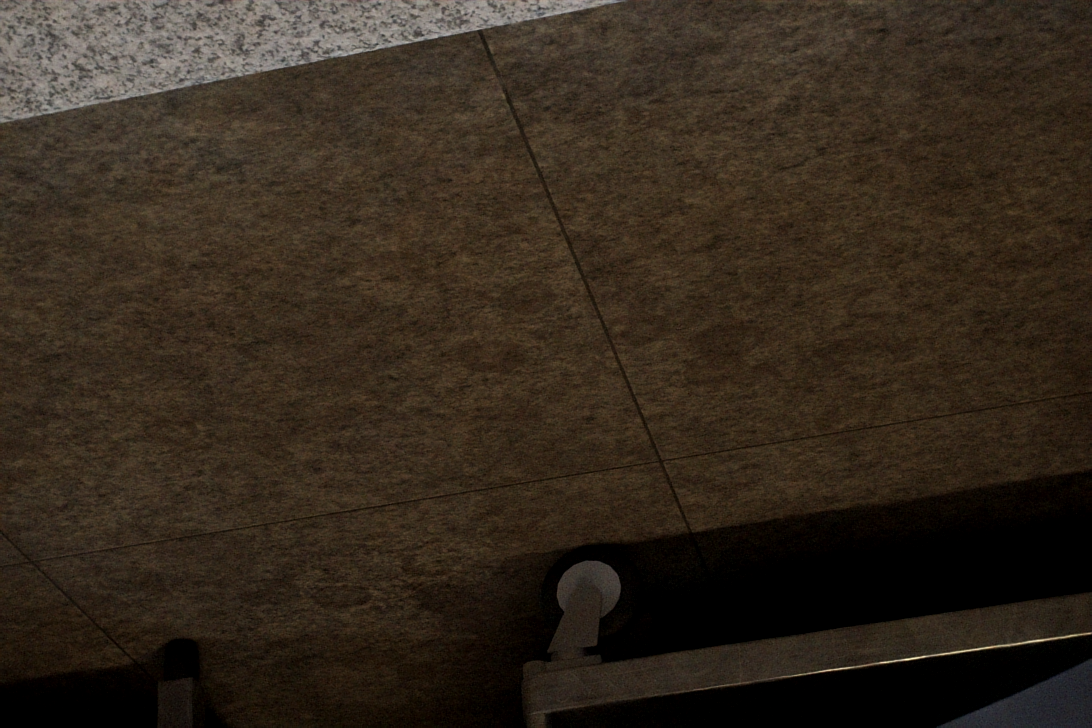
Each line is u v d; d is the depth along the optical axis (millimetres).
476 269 1826
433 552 2270
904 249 1838
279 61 841
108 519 2166
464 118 1651
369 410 2014
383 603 2367
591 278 1848
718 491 2191
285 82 1602
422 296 1856
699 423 2071
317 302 1855
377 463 2101
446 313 1881
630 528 2249
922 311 1923
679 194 1751
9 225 1734
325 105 1628
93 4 807
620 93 1636
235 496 2141
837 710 2280
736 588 2387
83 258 1779
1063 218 1812
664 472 2150
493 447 2087
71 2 805
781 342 1954
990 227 1817
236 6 812
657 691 2159
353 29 827
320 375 1956
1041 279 1890
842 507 2237
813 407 2057
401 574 2309
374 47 838
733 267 1846
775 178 1740
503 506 2191
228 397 1980
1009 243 1839
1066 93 1668
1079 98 1674
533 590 2362
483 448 2088
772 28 1582
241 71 845
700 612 2435
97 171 1681
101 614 2350
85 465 2071
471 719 2661
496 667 2532
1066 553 2360
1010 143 1719
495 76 1611
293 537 2222
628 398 2023
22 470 2072
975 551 2343
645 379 1995
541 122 1661
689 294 1878
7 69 836
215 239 1767
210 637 2416
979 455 2158
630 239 1802
